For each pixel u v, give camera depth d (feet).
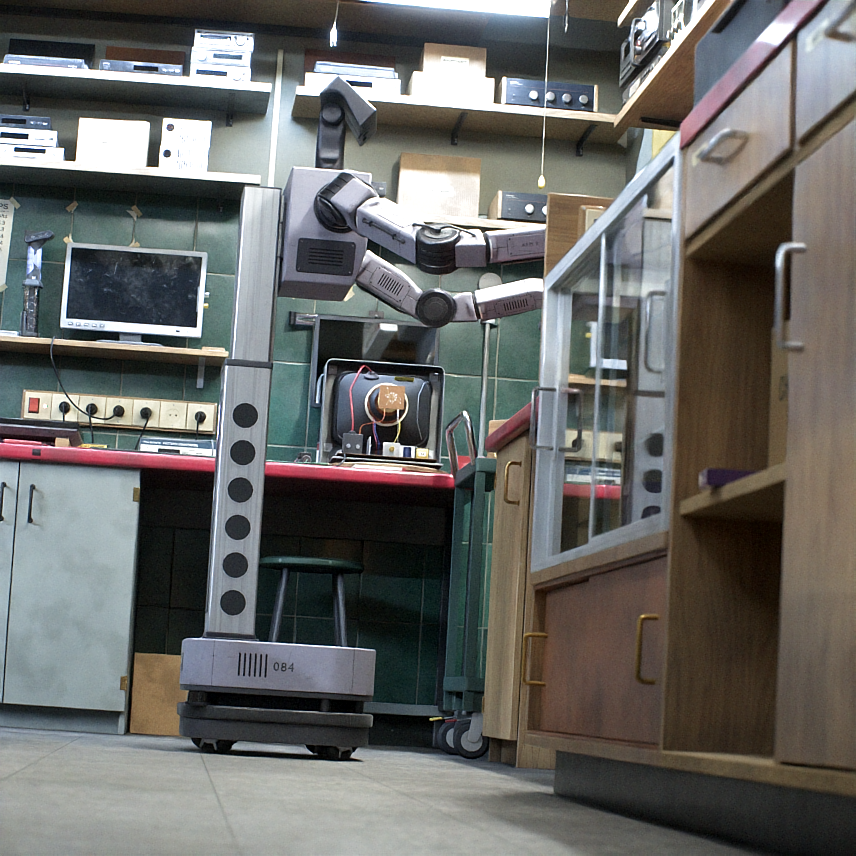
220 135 21.726
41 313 21.266
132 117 21.634
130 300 20.991
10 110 21.483
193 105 21.591
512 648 16.074
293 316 21.448
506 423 16.515
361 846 6.574
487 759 17.885
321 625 21.231
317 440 21.328
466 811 9.080
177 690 19.776
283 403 21.463
